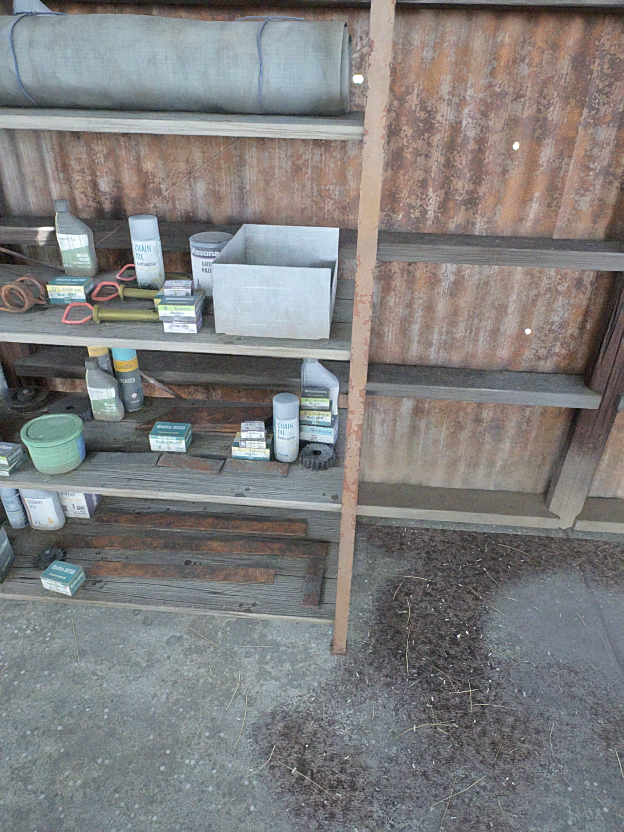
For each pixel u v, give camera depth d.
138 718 1.421
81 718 1.418
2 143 1.648
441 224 1.676
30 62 0.998
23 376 1.913
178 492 1.330
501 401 1.791
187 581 1.630
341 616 1.506
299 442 1.503
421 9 1.398
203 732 1.395
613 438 2.007
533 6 1.283
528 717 1.446
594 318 1.788
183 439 1.447
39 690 1.479
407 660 1.579
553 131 1.524
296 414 1.382
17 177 1.703
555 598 1.782
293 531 1.806
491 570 1.874
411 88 1.489
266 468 1.405
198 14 1.450
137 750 1.355
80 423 1.389
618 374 1.728
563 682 1.533
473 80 1.471
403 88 1.499
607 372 1.733
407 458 2.141
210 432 1.538
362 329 1.065
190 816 1.238
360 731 1.406
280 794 1.278
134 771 1.314
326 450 1.449
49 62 0.995
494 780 1.314
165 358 1.911
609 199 1.593
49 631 1.634
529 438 2.043
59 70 1.001
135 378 1.593
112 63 0.987
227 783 1.297
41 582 1.615
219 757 1.345
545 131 1.518
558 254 1.537
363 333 1.069
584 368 1.873
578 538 2.014
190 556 1.714
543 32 1.408
